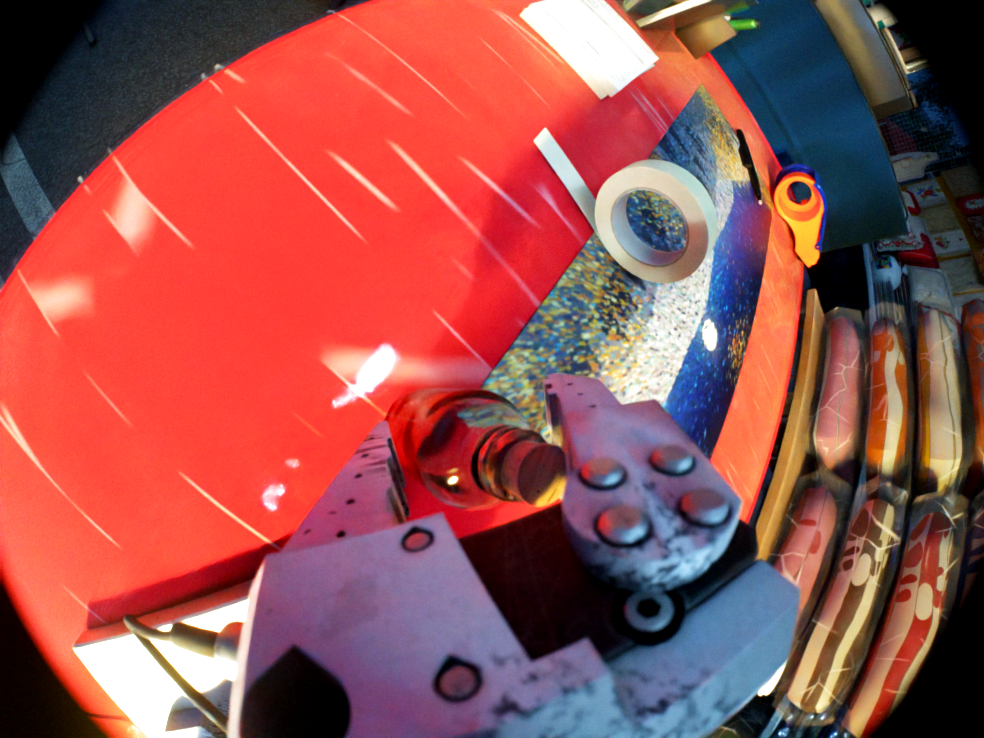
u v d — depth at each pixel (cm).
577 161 23.1
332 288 15.6
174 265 12.1
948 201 131.6
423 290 17.6
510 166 20.4
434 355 17.7
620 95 26.8
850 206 48.0
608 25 24.8
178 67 59.6
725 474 30.0
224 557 12.3
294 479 14.3
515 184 20.5
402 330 17.0
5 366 7.1
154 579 10.4
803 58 34.1
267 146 14.1
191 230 12.5
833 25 25.8
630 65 25.2
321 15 79.7
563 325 21.1
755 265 35.9
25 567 6.3
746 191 37.7
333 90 15.6
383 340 16.6
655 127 28.8
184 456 12.0
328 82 15.4
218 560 12.2
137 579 10.0
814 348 42.9
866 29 21.4
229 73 12.8
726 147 36.6
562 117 23.0
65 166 45.2
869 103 30.8
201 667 9.4
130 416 10.9
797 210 43.0
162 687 8.0
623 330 23.5
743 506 32.2
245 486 13.2
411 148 17.6
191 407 12.4
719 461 29.4
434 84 18.4
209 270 12.9
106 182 10.0
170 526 11.3
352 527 5.6
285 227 14.6
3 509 6.1
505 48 21.2
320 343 15.2
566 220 22.1
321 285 15.3
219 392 13.0
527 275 20.4
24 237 40.0
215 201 13.0
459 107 19.1
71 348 9.4
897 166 188.4
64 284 9.2
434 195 18.1
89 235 9.8
